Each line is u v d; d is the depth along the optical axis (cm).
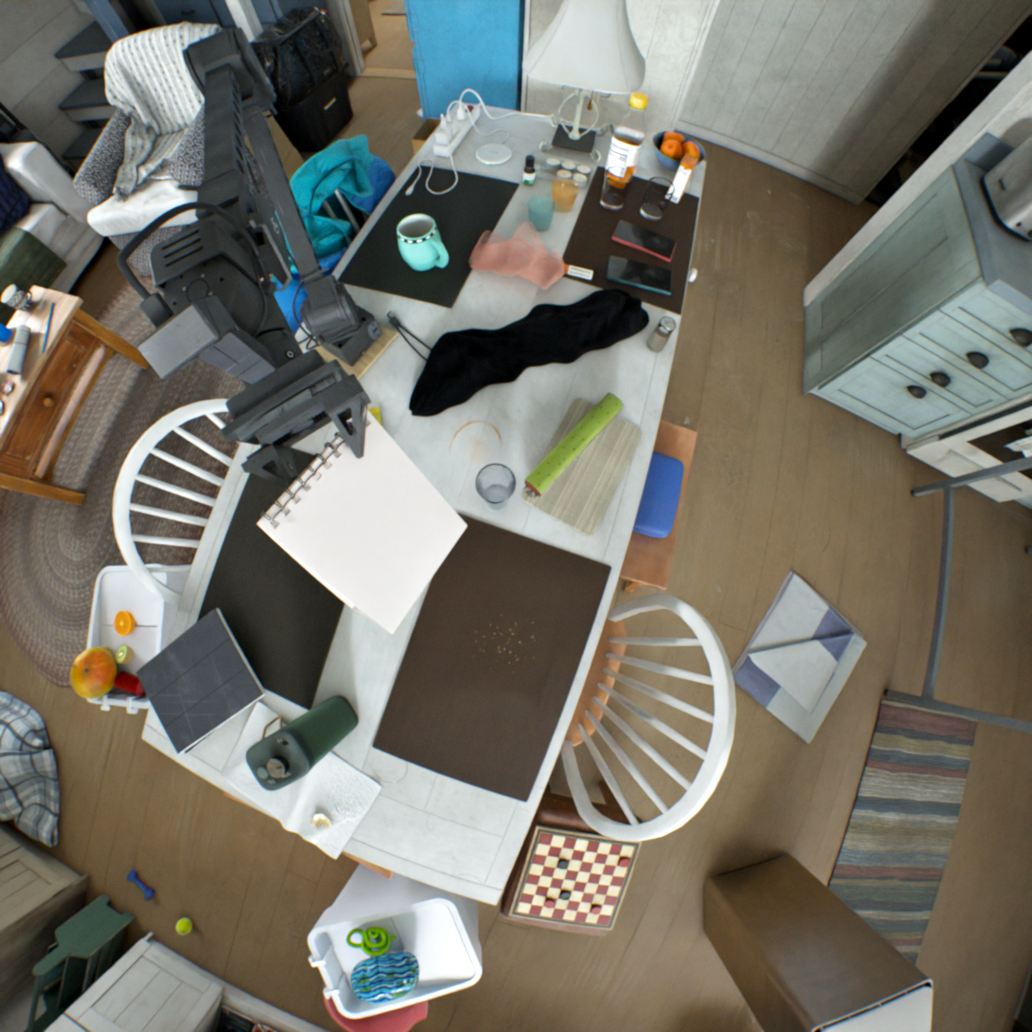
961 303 82.4
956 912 108.7
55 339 113.0
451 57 114.1
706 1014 105.7
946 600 119.2
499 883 59.1
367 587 34.2
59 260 155.3
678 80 100.5
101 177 125.7
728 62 149.7
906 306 101.9
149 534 146.3
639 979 110.6
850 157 165.9
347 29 181.5
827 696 131.6
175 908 114.2
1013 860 111.9
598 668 95.5
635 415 76.4
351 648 67.9
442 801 62.5
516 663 67.4
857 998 59.8
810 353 158.4
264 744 45.7
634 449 74.6
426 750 64.2
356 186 82.5
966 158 79.0
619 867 90.1
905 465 153.0
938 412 124.3
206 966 108.9
